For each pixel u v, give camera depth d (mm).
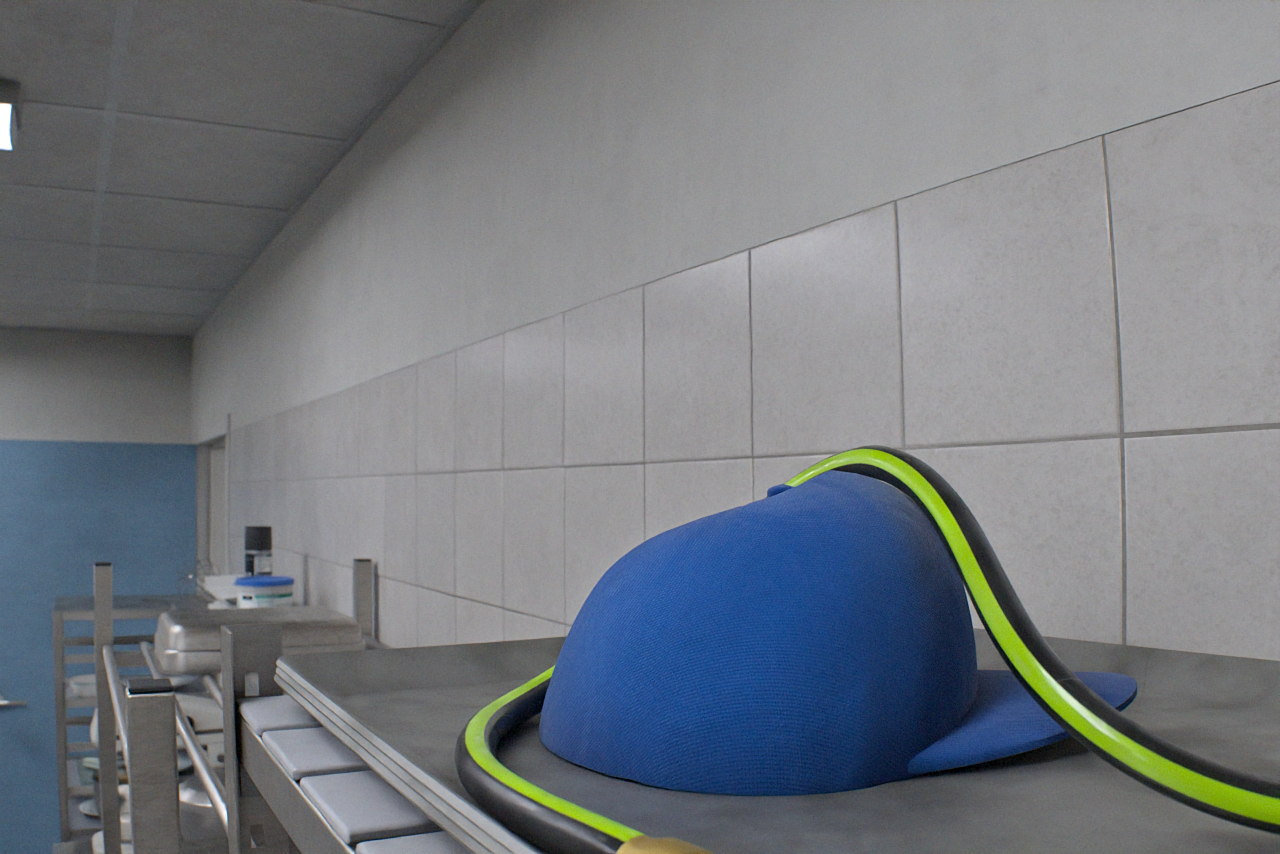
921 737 362
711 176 933
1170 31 531
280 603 2074
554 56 1239
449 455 1504
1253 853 256
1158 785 276
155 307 3878
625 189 1072
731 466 894
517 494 1286
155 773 585
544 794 290
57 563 3889
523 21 1329
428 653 566
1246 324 495
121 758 2487
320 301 2280
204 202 2459
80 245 2830
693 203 958
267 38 1558
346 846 330
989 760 361
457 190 1517
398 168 1791
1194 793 268
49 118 1831
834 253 785
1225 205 505
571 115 1190
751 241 878
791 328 828
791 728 347
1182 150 528
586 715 384
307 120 1937
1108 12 567
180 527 4167
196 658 1351
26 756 3759
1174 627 525
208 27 1502
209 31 1516
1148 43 544
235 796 515
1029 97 621
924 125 702
